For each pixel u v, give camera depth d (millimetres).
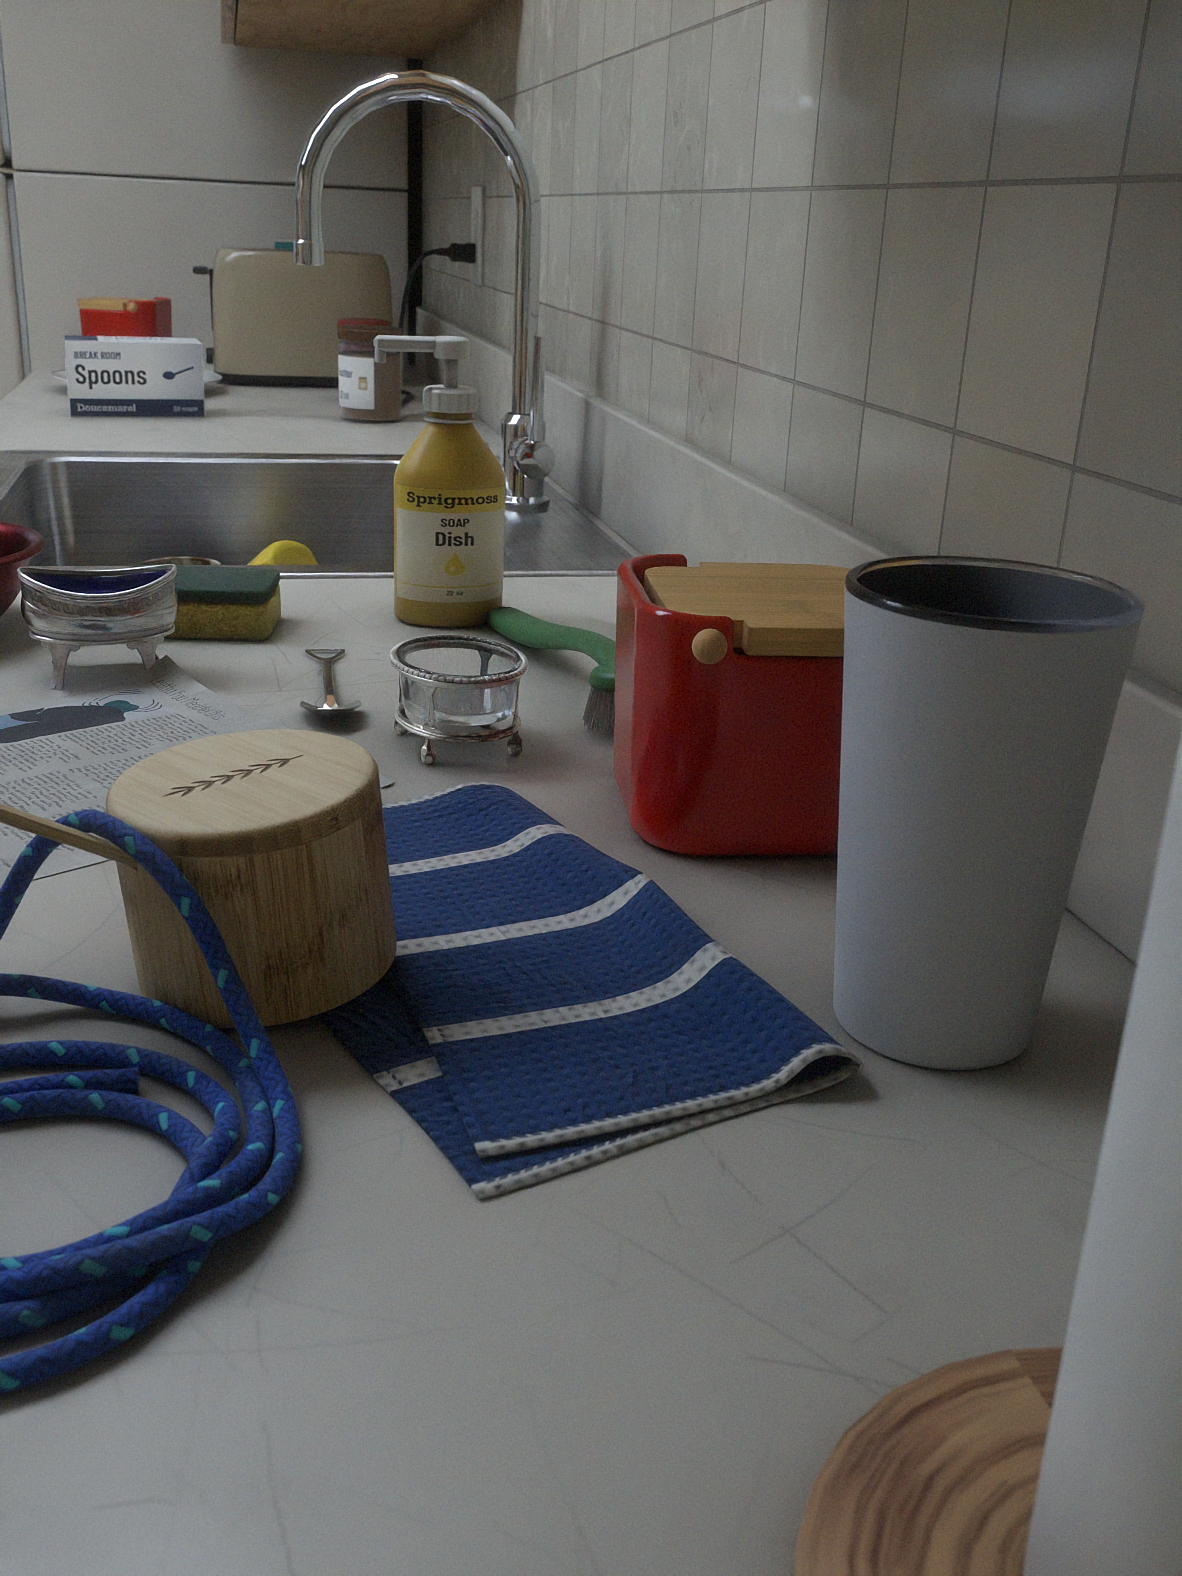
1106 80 570
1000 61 647
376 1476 316
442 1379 343
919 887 456
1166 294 539
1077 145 591
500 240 1831
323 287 2182
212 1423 328
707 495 1030
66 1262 354
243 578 935
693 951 519
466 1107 441
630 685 635
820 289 851
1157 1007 225
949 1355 358
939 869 450
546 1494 314
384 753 738
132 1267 360
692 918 577
